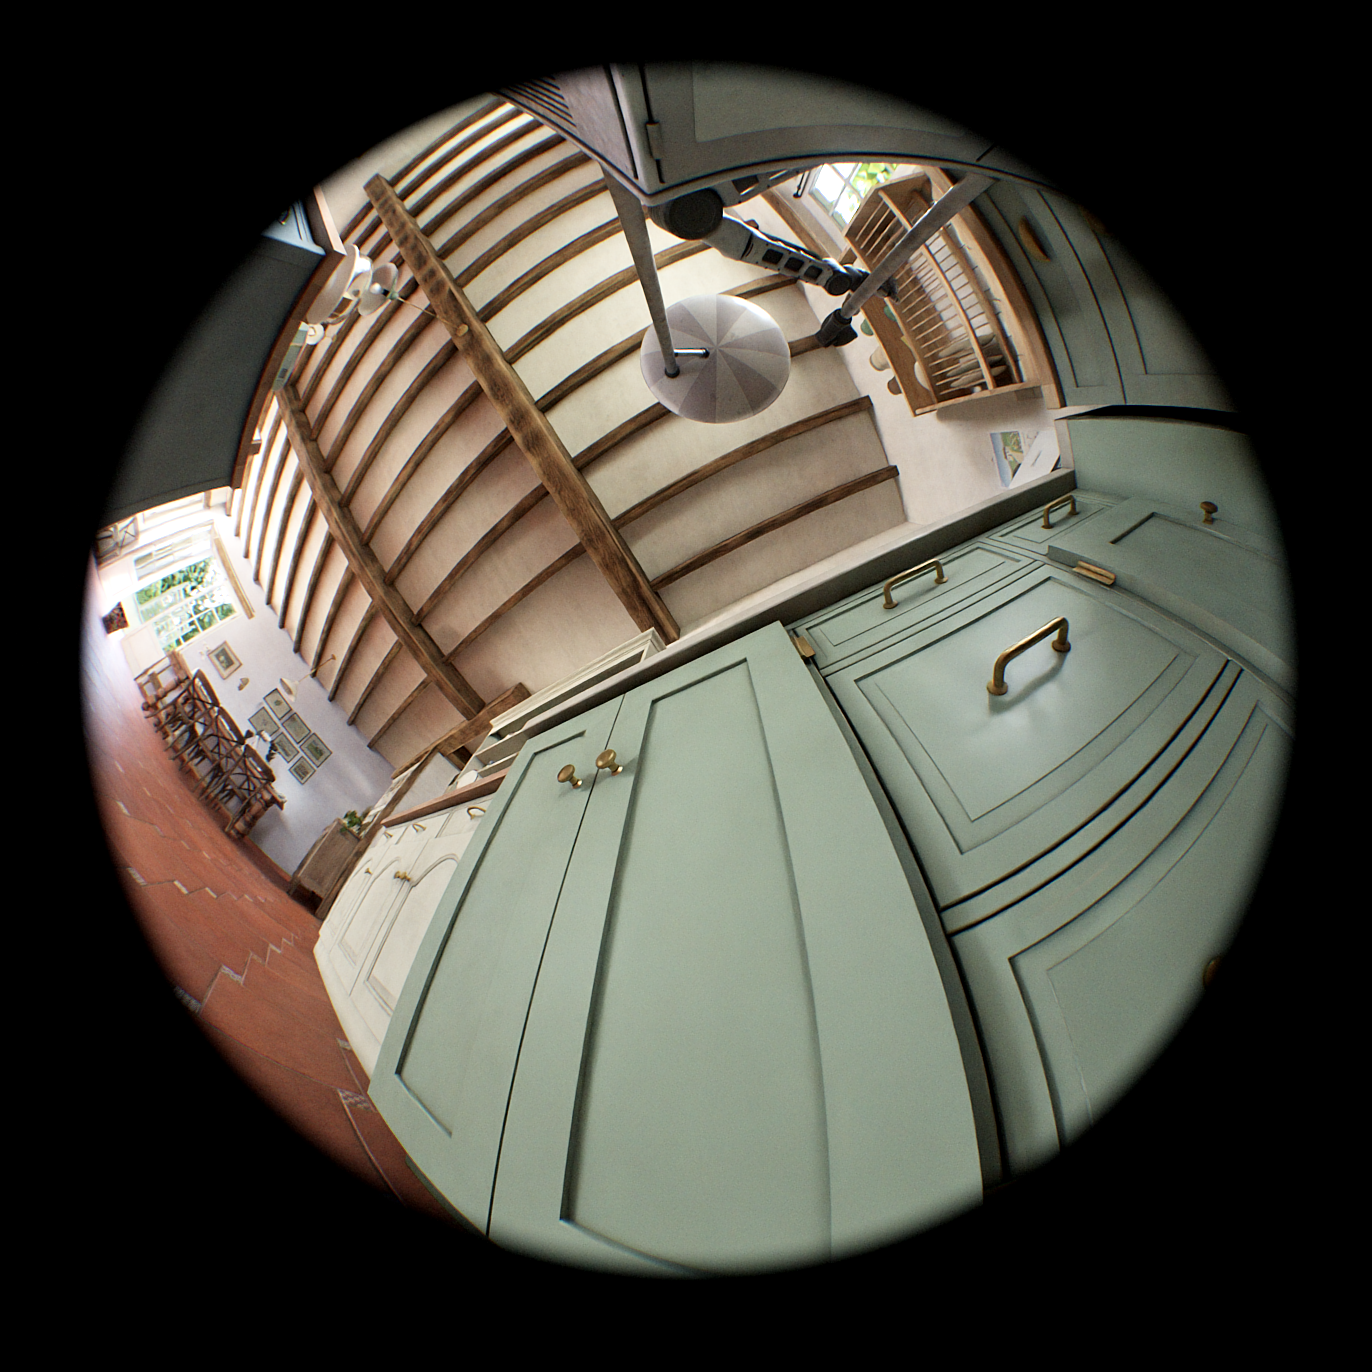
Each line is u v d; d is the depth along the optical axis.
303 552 2.100
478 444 1.815
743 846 0.229
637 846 0.281
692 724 0.405
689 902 0.207
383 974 0.304
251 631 2.035
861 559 0.469
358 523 2.034
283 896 0.823
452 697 2.840
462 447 1.812
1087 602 0.181
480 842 0.407
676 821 0.286
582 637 2.691
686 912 0.201
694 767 0.337
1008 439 0.748
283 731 2.341
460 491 1.954
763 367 0.831
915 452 1.460
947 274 0.389
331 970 0.346
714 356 0.808
